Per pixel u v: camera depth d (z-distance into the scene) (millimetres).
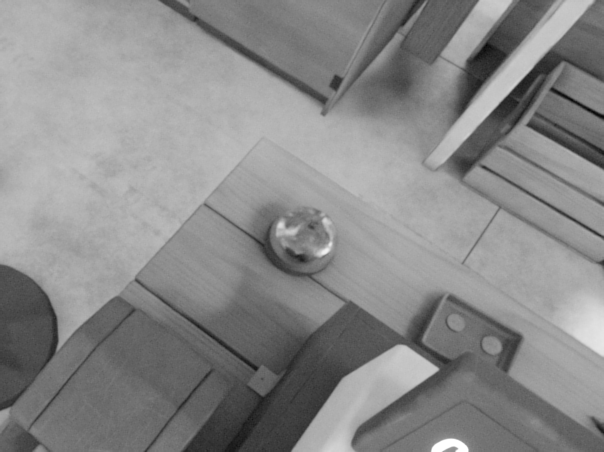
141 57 1923
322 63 1690
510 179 1670
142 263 1646
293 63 1759
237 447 466
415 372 375
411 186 1782
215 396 441
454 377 278
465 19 1865
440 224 1737
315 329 599
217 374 455
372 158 1814
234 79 1906
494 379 274
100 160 1767
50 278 1617
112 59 1914
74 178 1739
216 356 584
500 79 1454
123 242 1668
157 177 1754
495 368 279
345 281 621
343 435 363
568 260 1710
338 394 434
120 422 427
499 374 277
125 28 1966
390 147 1832
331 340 482
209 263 621
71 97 1850
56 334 1546
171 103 1858
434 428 302
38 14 1972
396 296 617
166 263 619
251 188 658
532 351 600
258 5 1683
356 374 426
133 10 1998
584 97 1651
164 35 1962
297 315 604
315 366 473
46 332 1522
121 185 1738
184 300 604
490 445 287
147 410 428
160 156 1782
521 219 1750
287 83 1909
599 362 599
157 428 425
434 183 1790
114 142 1793
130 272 1634
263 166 670
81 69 1893
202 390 441
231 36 1838
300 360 505
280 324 599
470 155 1835
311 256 589
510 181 1789
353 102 1892
